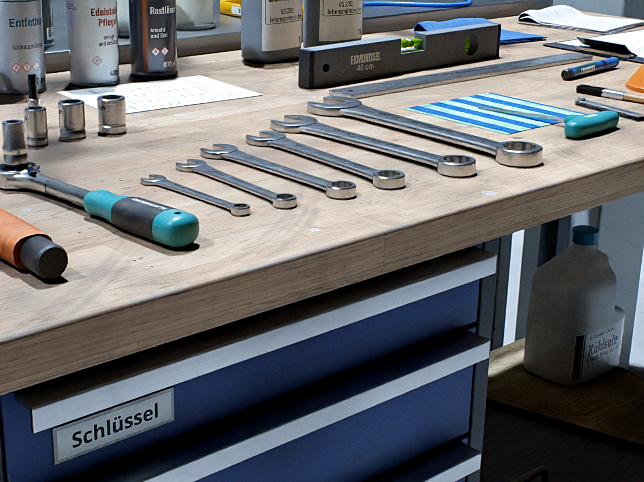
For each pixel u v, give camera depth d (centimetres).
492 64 164.7
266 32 159.0
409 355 106.6
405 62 156.3
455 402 113.8
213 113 130.6
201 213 95.1
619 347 221.2
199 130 122.7
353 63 149.1
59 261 79.3
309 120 124.4
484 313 112.9
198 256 85.2
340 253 89.1
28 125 113.9
